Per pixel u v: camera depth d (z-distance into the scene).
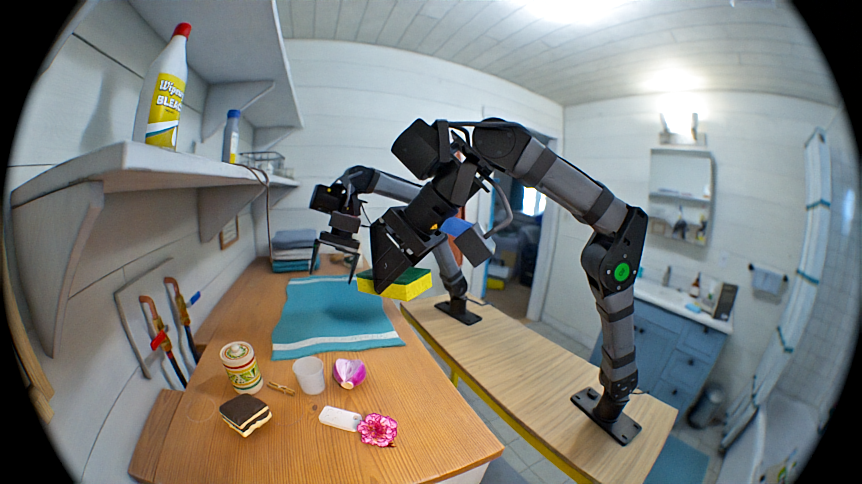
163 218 0.378
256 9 0.246
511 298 3.173
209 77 0.438
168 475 0.100
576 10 0.672
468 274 2.012
